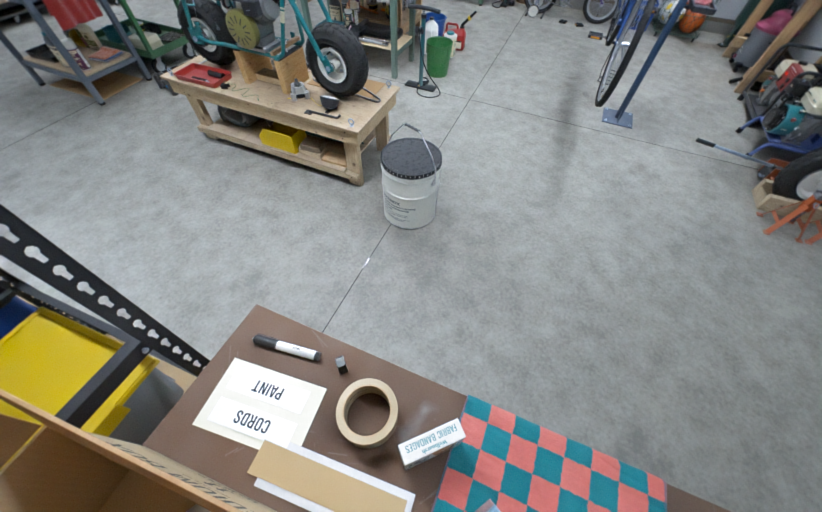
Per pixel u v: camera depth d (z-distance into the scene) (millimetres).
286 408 579
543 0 4232
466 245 1921
